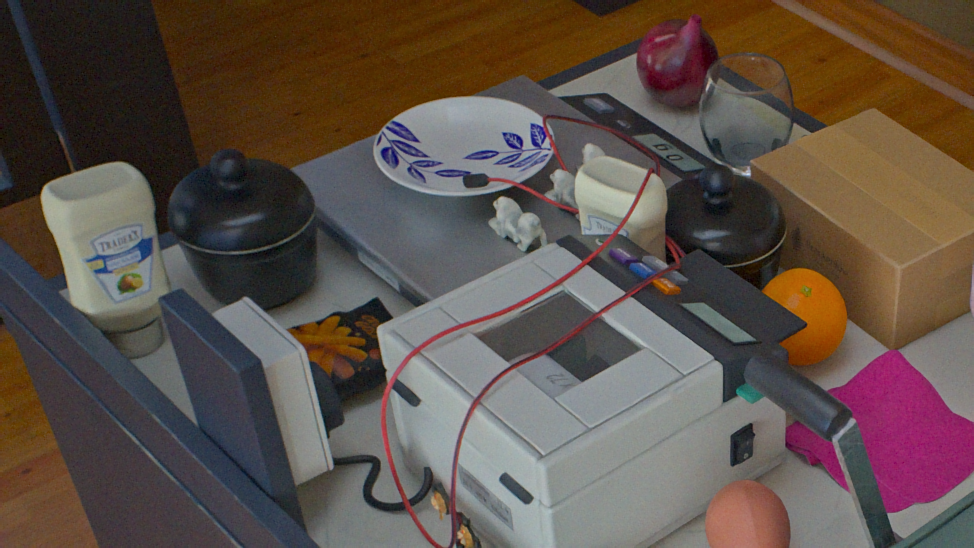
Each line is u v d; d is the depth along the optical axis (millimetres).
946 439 1226
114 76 2606
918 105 3306
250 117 3209
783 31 3514
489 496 1095
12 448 2514
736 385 1107
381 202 1354
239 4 3527
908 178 1339
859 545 1150
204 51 3382
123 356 1198
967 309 1344
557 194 1343
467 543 1065
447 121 1412
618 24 3519
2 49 2479
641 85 1601
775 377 910
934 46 3320
